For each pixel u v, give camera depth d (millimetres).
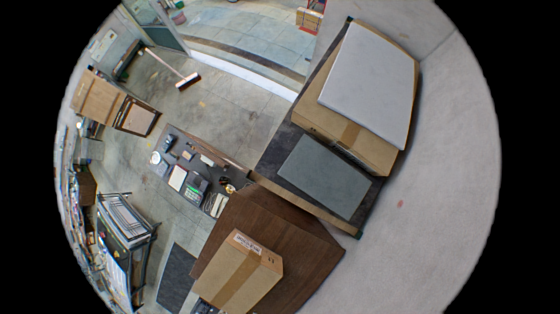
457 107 294
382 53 528
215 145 2334
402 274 281
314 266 602
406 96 514
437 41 374
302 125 606
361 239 565
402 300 214
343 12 658
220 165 1256
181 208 2271
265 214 619
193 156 1398
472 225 133
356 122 523
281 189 626
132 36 1960
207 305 1340
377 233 497
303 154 550
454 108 312
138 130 2003
